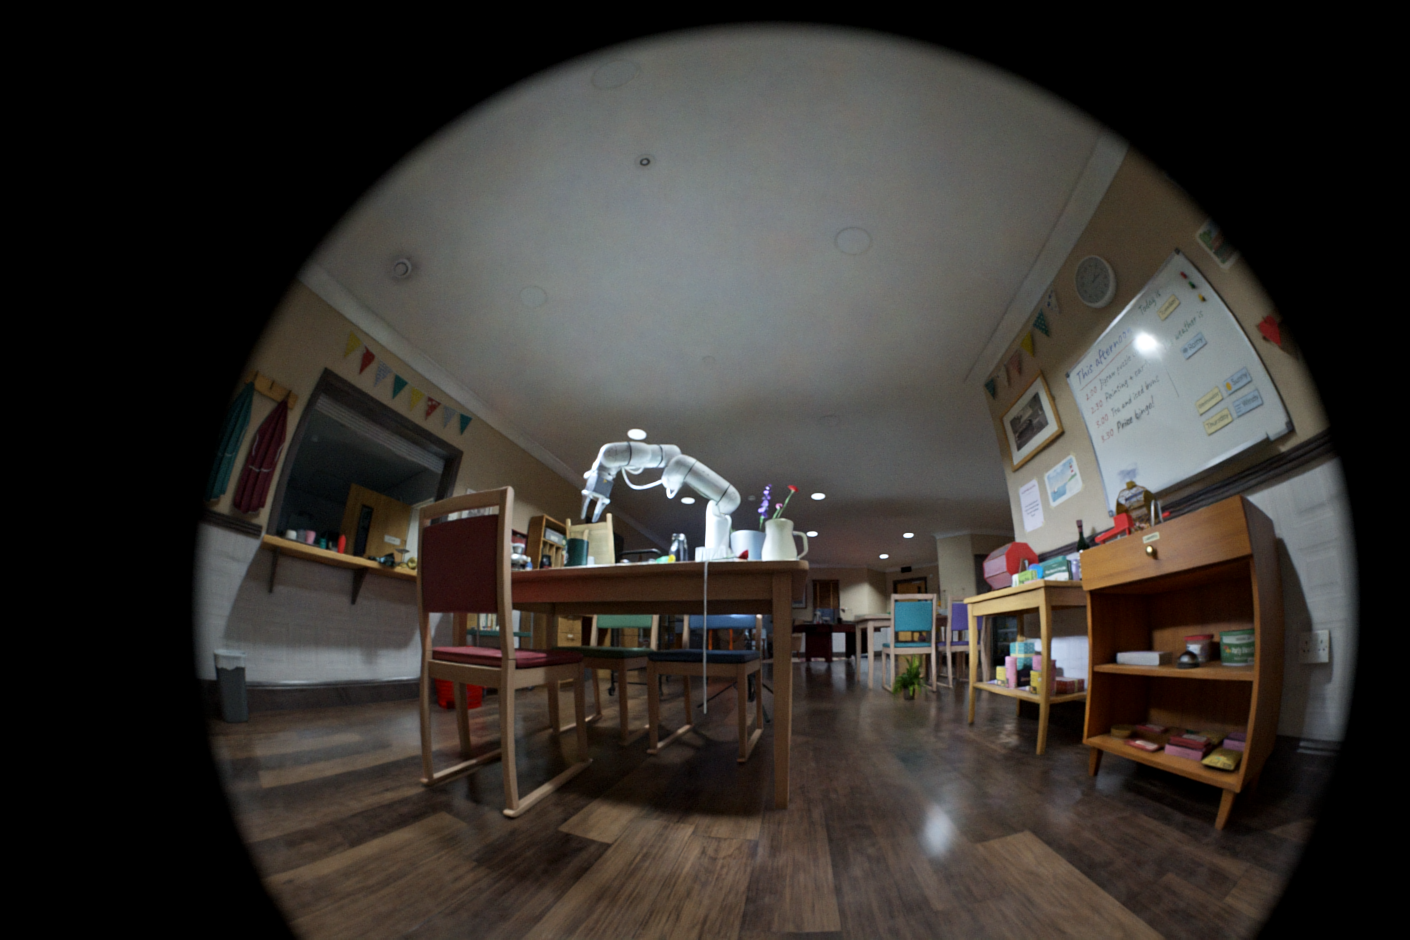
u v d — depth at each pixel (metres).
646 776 1.190
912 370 2.215
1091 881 0.377
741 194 0.882
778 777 0.985
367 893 0.174
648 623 2.042
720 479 1.147
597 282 1.317
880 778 1.192
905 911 0.480
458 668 0.795
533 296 1.258
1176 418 0.600
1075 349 1.061
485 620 2.254
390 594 1.496
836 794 1.079
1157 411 0.689
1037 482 1.699
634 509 5.245
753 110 0.377
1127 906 0.254
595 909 0.453
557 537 3.379
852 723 2.088
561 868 0.555
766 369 2.325
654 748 1.464
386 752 0.767
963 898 0.479
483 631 2.180
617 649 1.592
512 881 0.454
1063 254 0.771
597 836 0.726
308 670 0.737
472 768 0.935
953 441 3.174
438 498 1.963
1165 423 0.667
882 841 0.758
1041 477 1.650
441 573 0.753
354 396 0.824
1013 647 1.743
